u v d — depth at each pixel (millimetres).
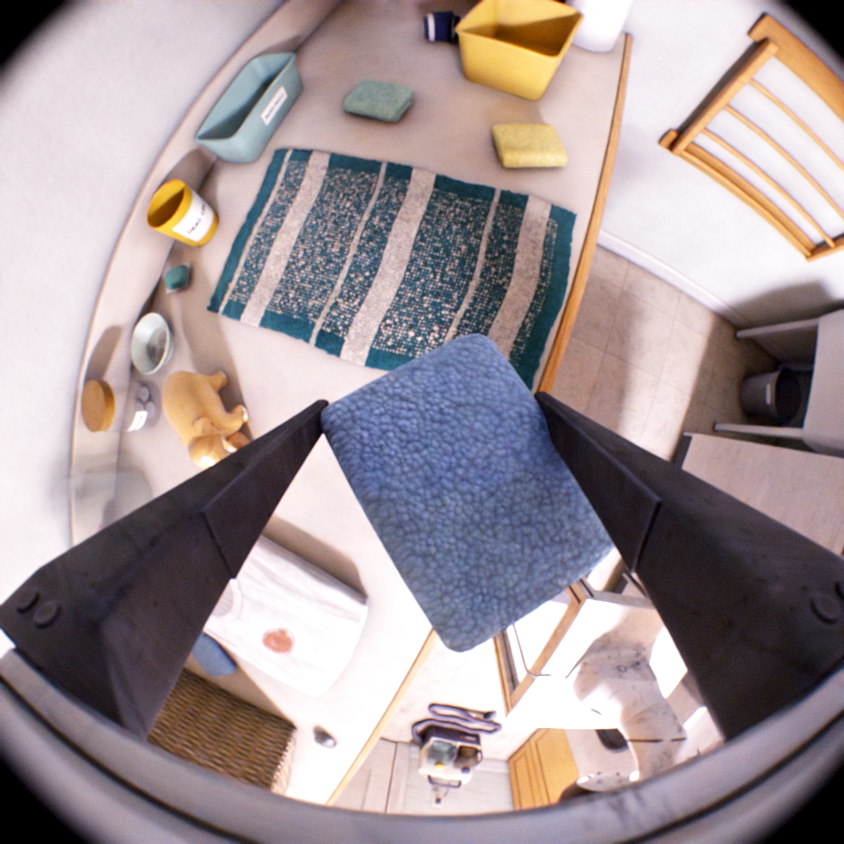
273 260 391
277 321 394
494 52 284
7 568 213
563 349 378
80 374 324
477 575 88
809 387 1020
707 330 1198
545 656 556
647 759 290
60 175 179
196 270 405
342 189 381
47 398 280
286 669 400
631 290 1220
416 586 88
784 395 1033
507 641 815
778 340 1043
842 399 536
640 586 1136
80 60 105
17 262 176
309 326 392
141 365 397
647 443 1251
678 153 547
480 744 1300
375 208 380
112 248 311
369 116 366
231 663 430
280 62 321
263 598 391
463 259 377
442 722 1376
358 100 346
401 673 418
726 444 915
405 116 372
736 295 993
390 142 377
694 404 1224
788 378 984
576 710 533
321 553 413
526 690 546
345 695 429
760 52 171
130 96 200
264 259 391
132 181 286
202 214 356
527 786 1072
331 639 389
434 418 103
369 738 434
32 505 269
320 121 380
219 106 320
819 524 446
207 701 405
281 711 443
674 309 1207
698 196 680
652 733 325
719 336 1194
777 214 512
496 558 89
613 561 1287
